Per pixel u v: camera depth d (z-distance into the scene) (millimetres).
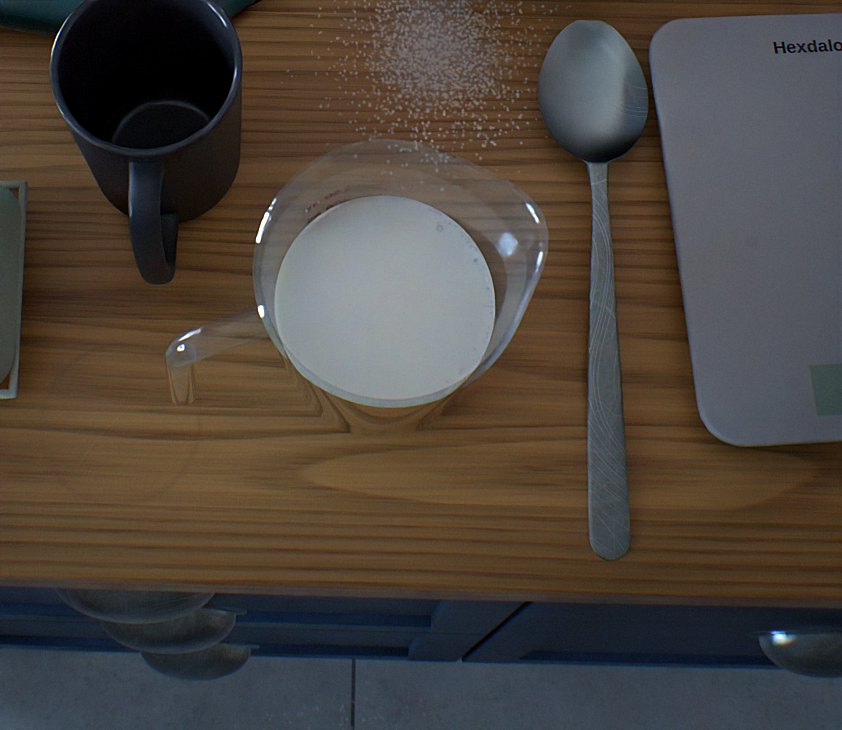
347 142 857
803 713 1574
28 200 844
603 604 989
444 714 1576
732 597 763
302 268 753
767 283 805
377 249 757
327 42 881
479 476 784
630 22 885
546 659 1414
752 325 797
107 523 775
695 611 1092
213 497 780
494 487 782
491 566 767
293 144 856
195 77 838
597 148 847
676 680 1588
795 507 777
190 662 1311
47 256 831
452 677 1590
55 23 858
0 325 761
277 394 801
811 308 800
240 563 768
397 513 777
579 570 766
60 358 809
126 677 1590
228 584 766
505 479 784
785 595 761
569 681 1588
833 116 843
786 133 839
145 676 1591
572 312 818
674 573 765
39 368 807
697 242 814
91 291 823
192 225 838
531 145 856
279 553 770
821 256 811
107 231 836
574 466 786
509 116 862
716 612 1095
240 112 782
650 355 809
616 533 770
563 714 1575
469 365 734
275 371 806
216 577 765
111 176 771
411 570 766
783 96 847
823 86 850
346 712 1577
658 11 888
